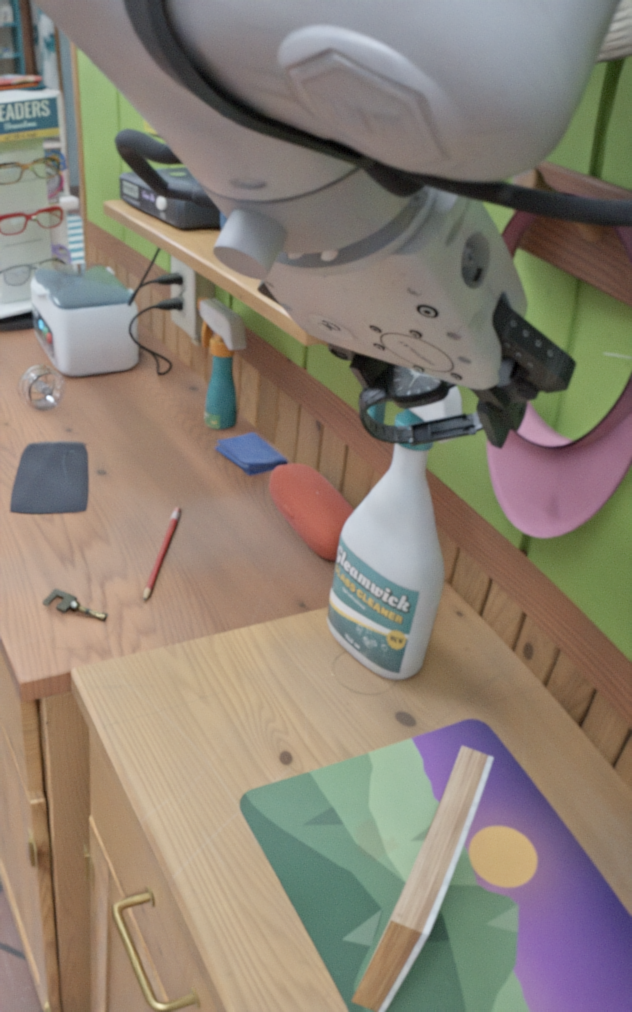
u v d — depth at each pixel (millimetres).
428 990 502
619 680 607
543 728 665
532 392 308
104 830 831
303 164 216
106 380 1328
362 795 636
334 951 537
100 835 854
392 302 279
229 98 182
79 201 5775
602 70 452
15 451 1172
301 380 1034
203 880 598
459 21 109
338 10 121
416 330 291
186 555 962
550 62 111
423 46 116
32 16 5271
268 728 703
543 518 611
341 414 965
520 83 114
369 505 687
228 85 172
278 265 275
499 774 632
